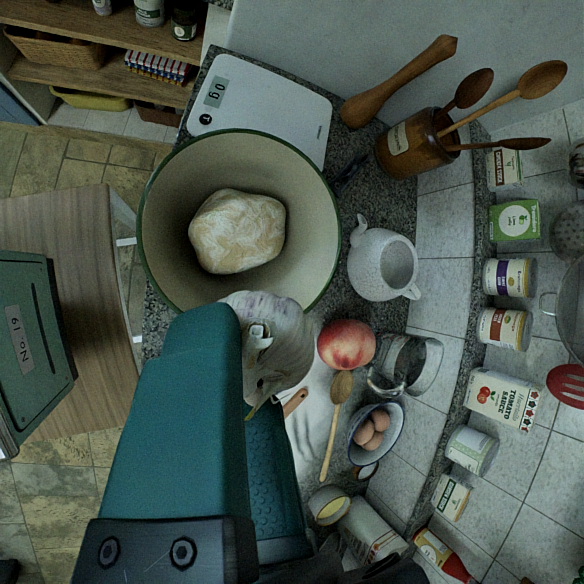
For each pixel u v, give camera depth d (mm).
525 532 217
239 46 299
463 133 381
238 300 105
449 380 374
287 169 286
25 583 596
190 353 63
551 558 174
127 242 862
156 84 638
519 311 297
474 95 229
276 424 106
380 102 328
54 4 298
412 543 352
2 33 333
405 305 485
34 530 671
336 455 427
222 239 257
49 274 247
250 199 275
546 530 195
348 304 415
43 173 750
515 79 248
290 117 332
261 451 95
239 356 71
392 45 265
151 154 983
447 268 414
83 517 806
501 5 158
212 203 268
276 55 318
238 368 65
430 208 459
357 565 425
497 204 379
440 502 330
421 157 353
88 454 860
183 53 471
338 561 56
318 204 301
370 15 223
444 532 332
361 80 353
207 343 70
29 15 278
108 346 342
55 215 291
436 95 343
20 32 358
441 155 330
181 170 227
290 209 324
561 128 256
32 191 734
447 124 350
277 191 314
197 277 278
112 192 358
